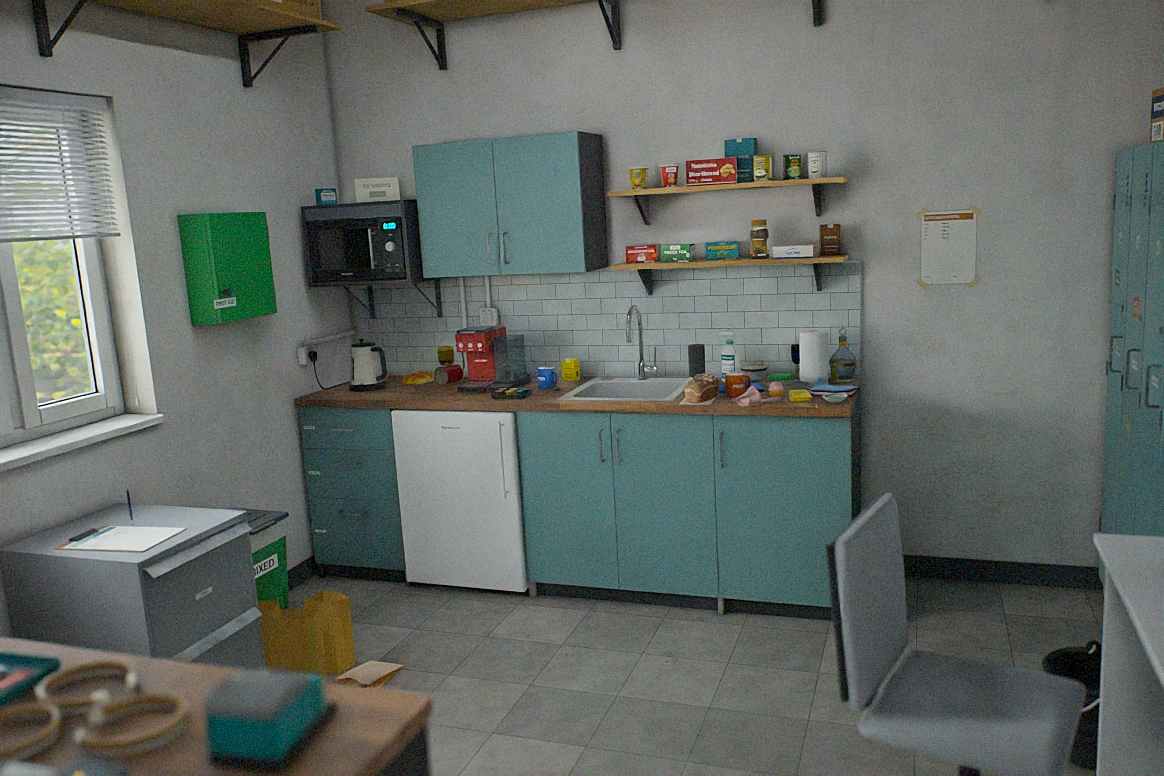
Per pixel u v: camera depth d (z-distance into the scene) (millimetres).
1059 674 2923
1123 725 2623
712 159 4007
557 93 4356
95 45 3404
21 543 3102
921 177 3906
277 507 4387
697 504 3864
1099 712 2690
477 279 4659
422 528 4305
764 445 3724
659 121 4223
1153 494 3016
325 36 4698
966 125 3814
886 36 3850
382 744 1416
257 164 4236
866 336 4098
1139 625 2047
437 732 3167
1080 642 3531
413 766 1499
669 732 3087
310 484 4500
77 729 1510
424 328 4810
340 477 4434
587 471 4002
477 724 3203
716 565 3887
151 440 3666
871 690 2312
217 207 3999
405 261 4319
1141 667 2579
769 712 3172
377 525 4415
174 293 3772
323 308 4712
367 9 4139
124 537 3089
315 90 4636
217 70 3992
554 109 4375
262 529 3698
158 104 3686
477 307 4688
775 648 3622
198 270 3796
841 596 2229
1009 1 3682
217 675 1667
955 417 4038
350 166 4788
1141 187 3214
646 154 4271
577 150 4032
